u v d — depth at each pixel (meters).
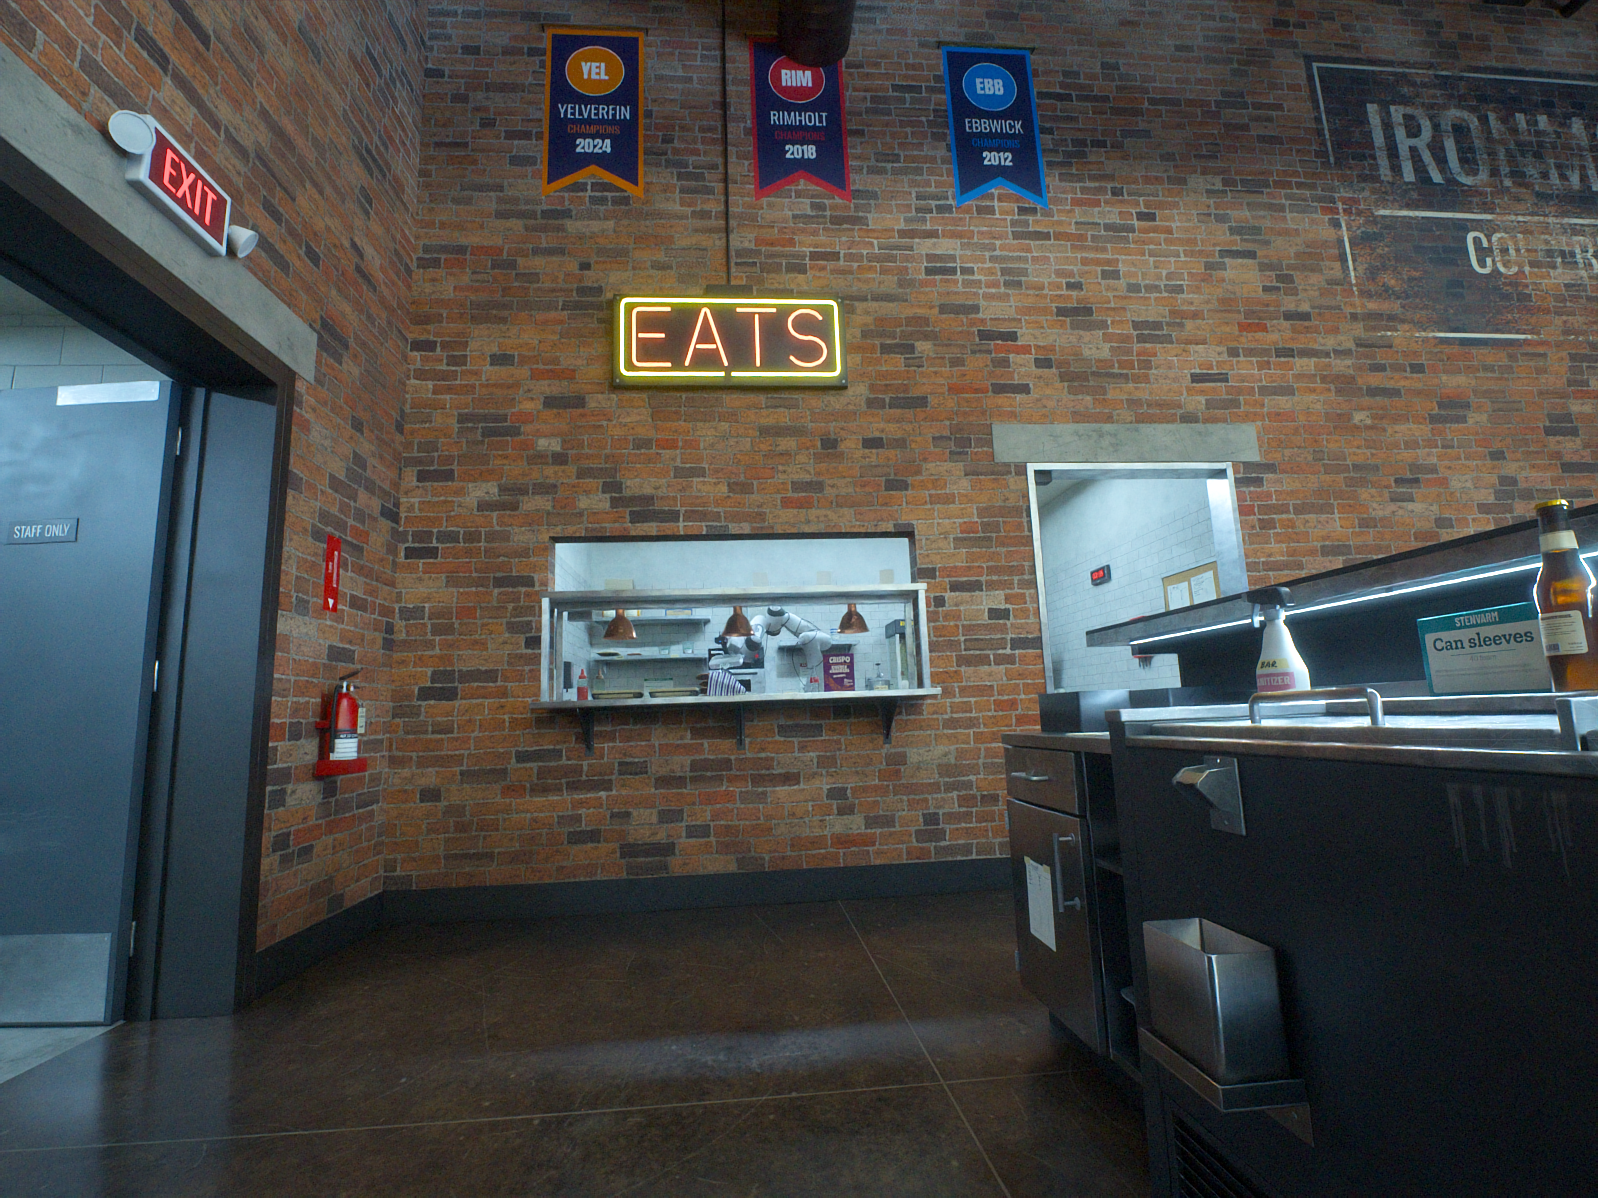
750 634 3.548
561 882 3.248
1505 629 0.978
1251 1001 0.773
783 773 3.410
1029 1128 1.460
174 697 2.308
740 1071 1.747
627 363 3.606
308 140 2.729
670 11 4.001
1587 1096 0.499
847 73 4.033
